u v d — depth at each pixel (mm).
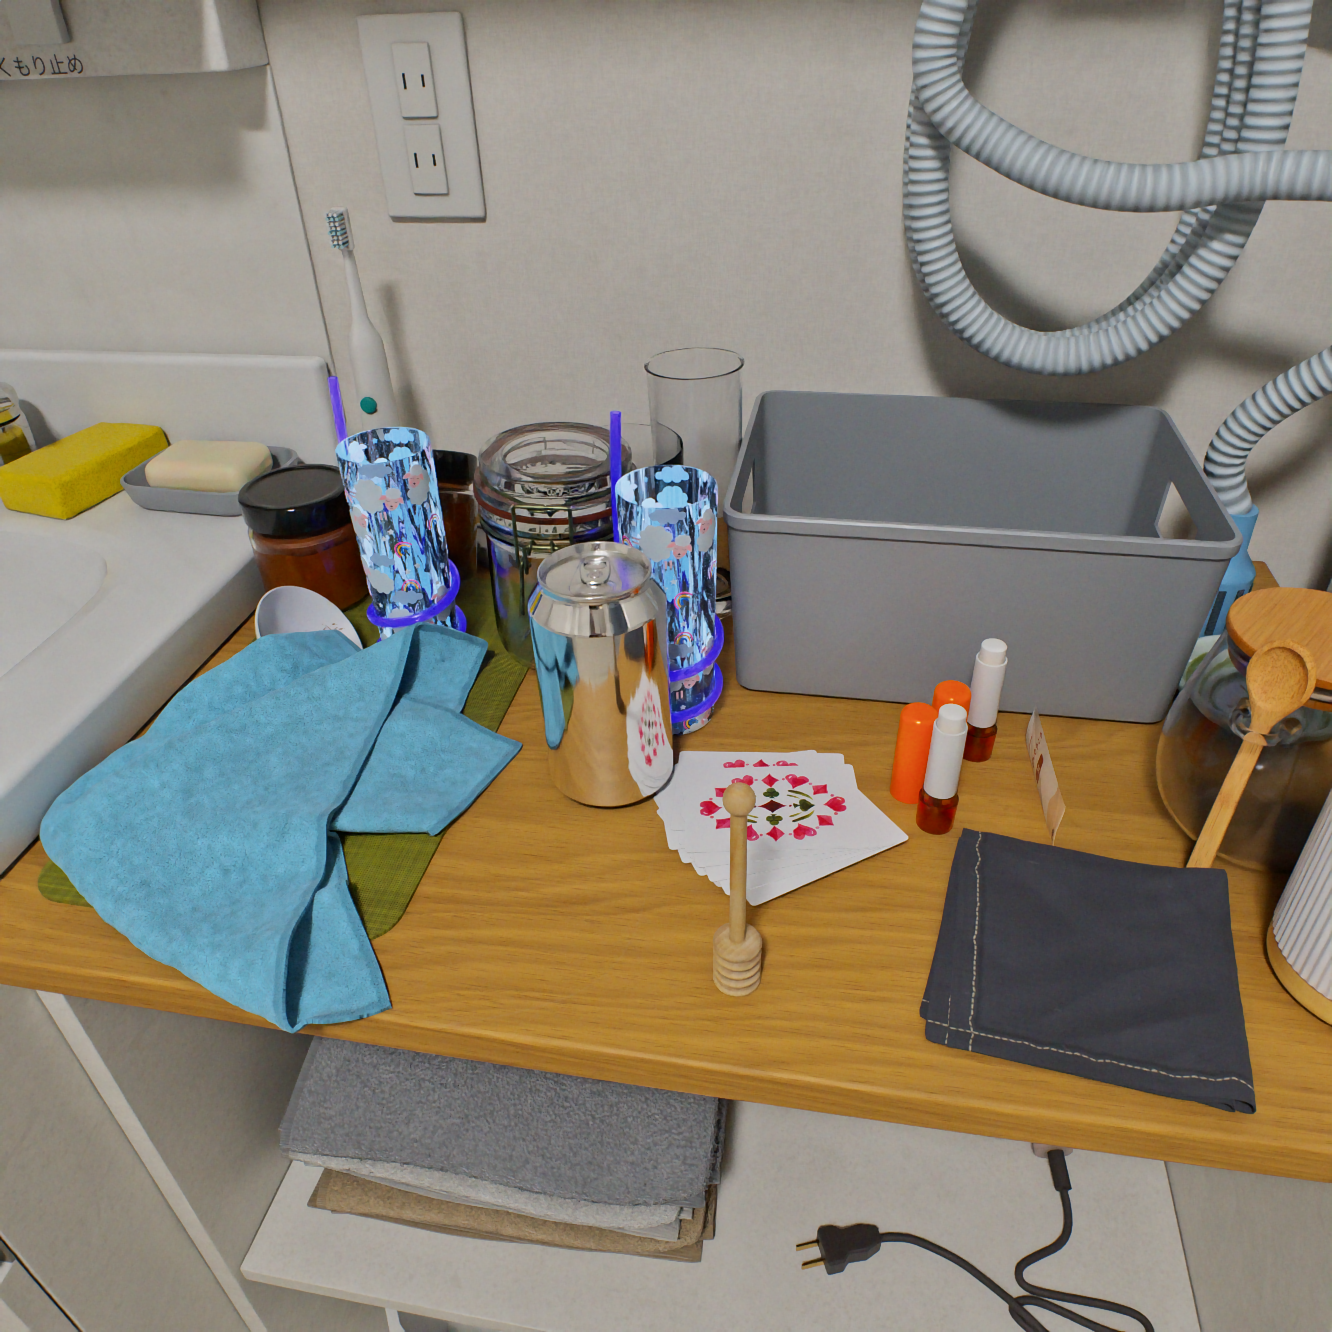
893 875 476
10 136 700
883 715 576
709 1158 631
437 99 637
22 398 799
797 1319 659
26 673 563
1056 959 428
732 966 411
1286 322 628
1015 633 538
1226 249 515
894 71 590
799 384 707
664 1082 407
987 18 566
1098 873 466
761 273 669
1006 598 526
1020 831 497
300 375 744
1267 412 543
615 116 630
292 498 637
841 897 466
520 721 581
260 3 628
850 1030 408
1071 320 651
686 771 536
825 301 672
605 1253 697
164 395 774
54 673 563
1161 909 448
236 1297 709
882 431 673
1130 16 554
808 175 630
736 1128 770
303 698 552
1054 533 498
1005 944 435
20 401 801
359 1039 430
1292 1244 539
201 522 714
